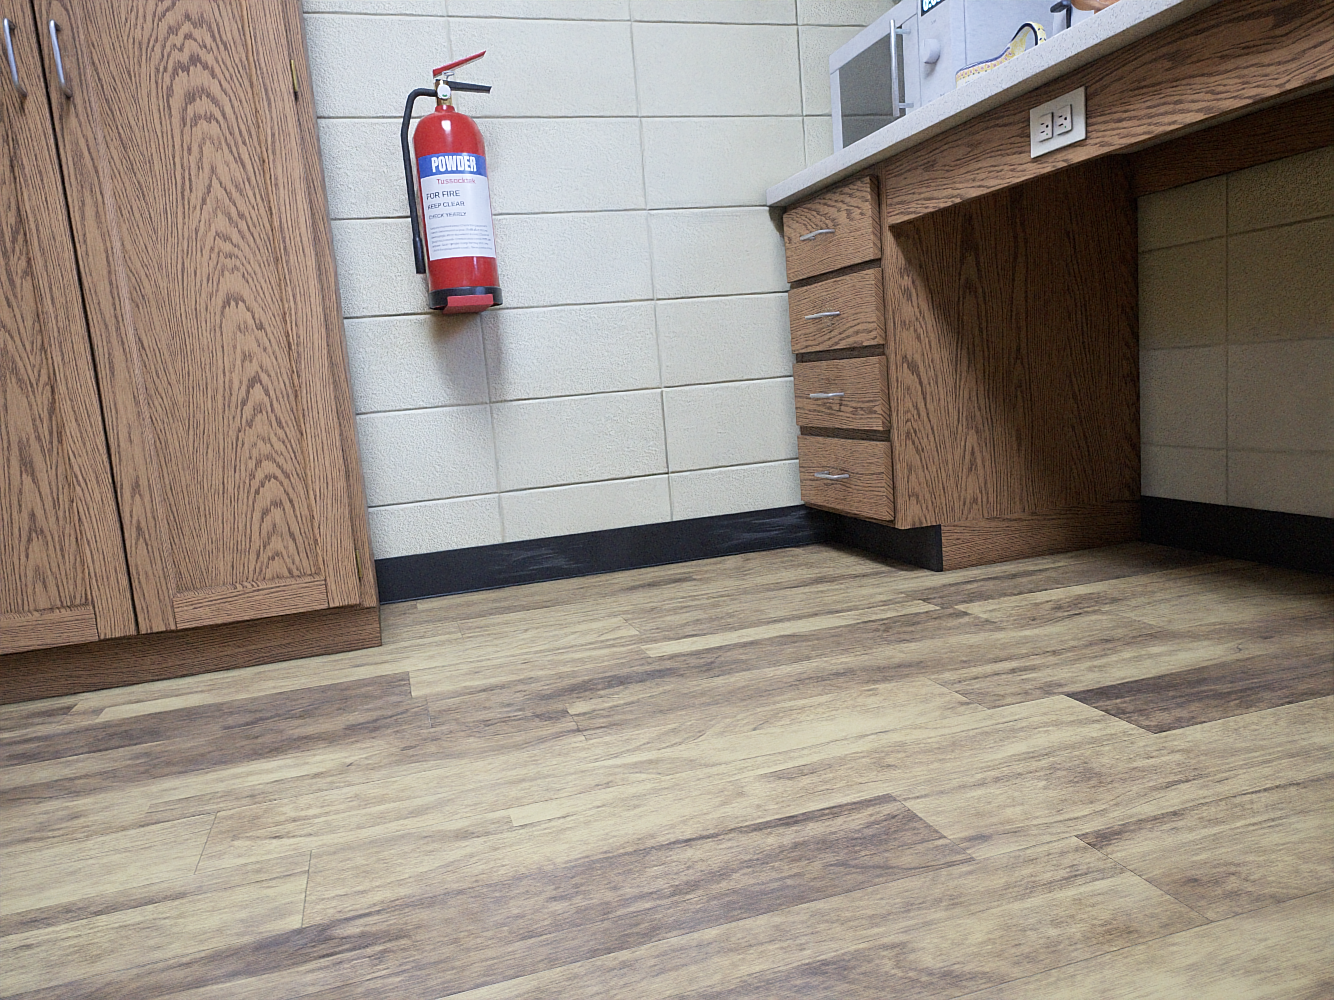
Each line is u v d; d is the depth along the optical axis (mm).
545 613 1922
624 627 1762
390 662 1661
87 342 1551
